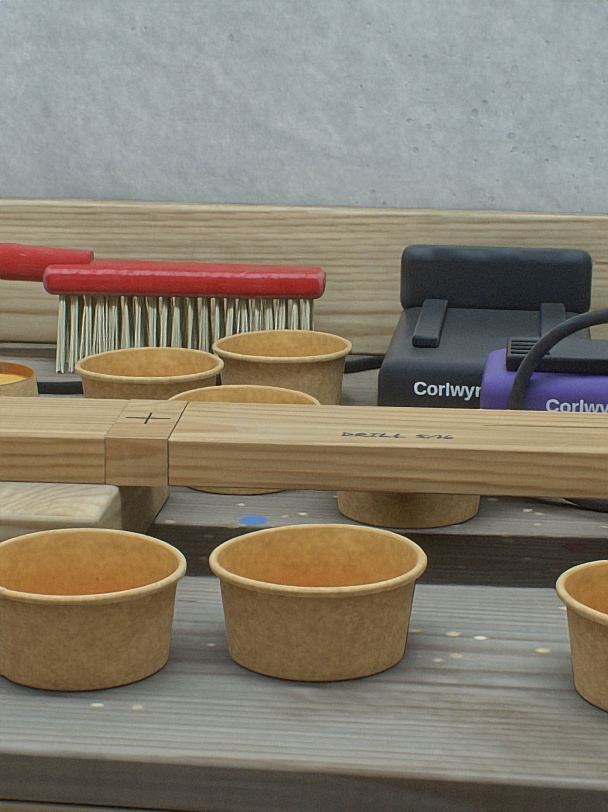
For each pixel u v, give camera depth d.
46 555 0.686
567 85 1.132
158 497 0.827
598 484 0.725
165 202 1.166
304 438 0.736
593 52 1.125
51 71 1.167
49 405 0.784
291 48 1.146
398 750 0.590
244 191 1.169
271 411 0.778
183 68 1.157
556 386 0.859
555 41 1.127
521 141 1.142
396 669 0.657
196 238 1.158
